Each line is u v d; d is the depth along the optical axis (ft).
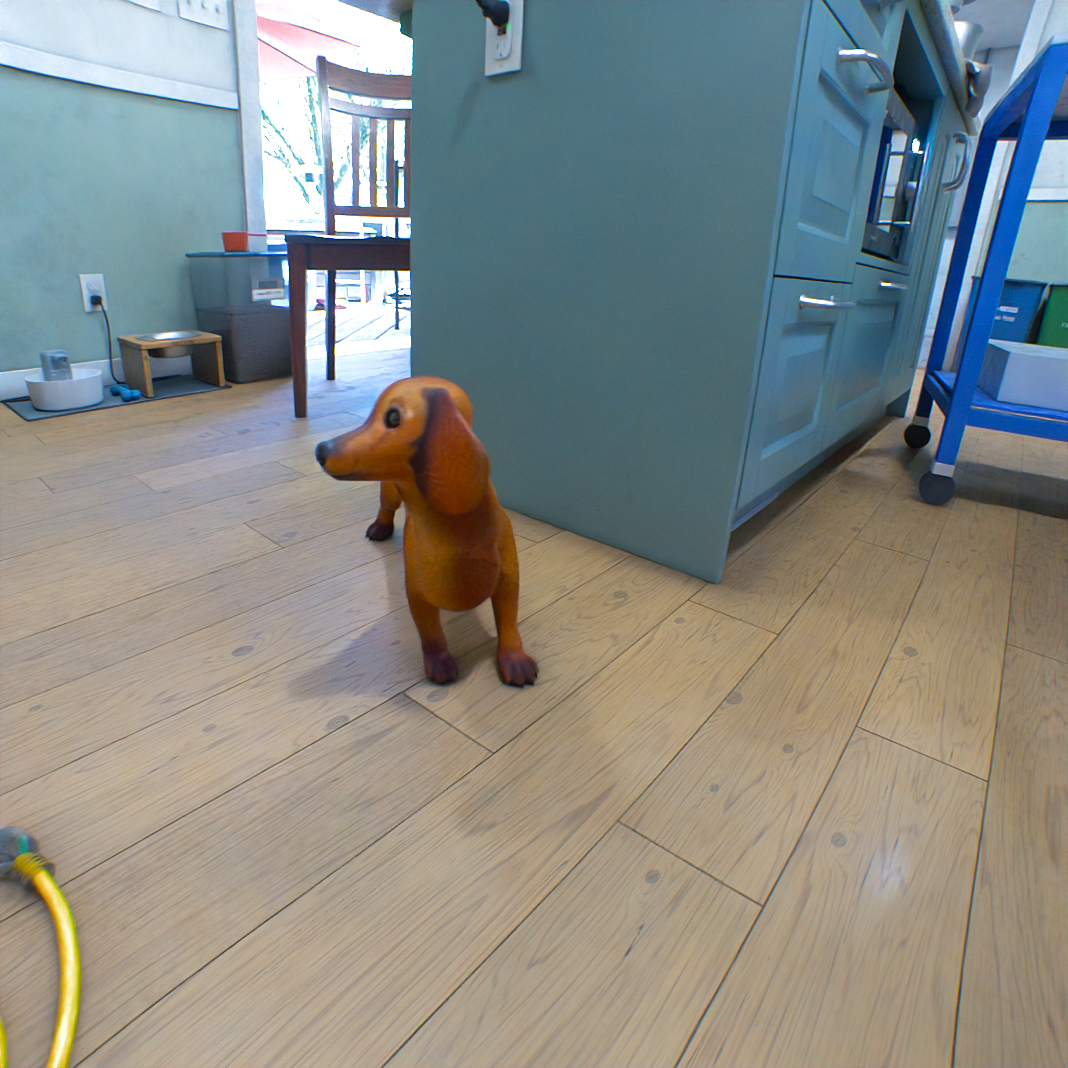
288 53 19.182
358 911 1.329
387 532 3.147
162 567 2.756
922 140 4.384
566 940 1.293
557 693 2.112
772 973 1.225
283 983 1.164
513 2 2.671
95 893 1.301
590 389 3.031
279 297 6.541
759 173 2.252
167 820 1.507
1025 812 1.629
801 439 3.327
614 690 2.138
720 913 1.359
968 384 3.687
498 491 3.622
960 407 3.750
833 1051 1.086
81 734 1.756
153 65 5.787
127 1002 1.104
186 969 1.170
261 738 1.821
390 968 1.212
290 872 1.407
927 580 2.986
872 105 2.859
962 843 1.534
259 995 1.138
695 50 2.258
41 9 5.046
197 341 5.946
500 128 2.934
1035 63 3.234
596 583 2.844
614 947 1.280
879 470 4.704
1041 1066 1.078
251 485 3.774
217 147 6.512
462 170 3.156
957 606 2.747
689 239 2.507
